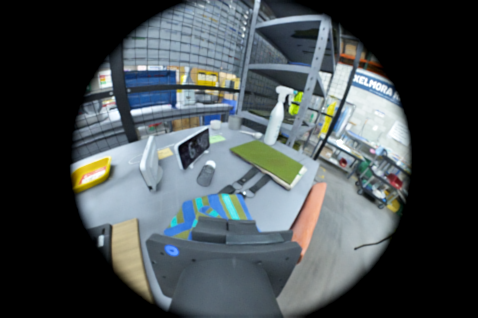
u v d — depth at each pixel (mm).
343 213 1072
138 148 344
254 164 349
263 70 630
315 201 274
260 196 264
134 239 118
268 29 419
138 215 161
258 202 248
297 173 343
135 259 94
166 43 308
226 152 411
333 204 1199
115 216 139
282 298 421
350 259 588
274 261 52
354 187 1567
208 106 703
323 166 2042
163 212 184
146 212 172
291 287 483
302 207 315
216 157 375
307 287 467
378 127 2282
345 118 1867
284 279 54
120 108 282
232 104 932
